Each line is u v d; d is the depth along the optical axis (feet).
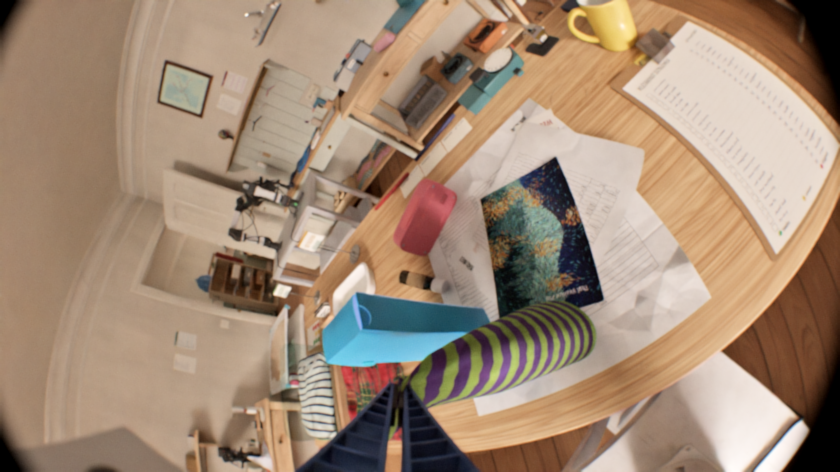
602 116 0.867
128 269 4.821
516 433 0.800
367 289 1.861
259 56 4.745
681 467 0.286
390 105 6.582
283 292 2.672
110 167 4.159
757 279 0.245
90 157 2.973
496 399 0.939
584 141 0.928
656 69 0.617
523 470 2.299
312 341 2.733
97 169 3.465
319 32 4.752
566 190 0.962
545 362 0.566
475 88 1.520
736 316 0.292
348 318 0.730
